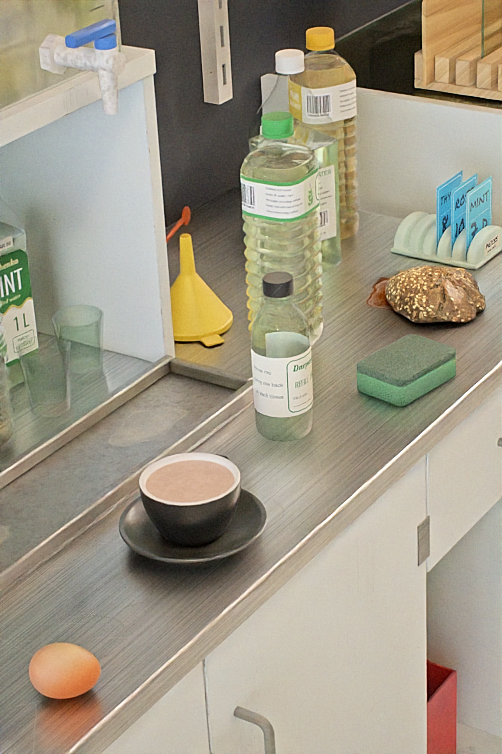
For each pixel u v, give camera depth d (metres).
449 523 1.856
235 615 1.494
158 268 1.842
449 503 1.845
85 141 1.824
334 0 2.487
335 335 1.941
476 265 2.076
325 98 2.076
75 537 1.592
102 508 1.618
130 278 1.870
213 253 2.163
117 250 1.864
